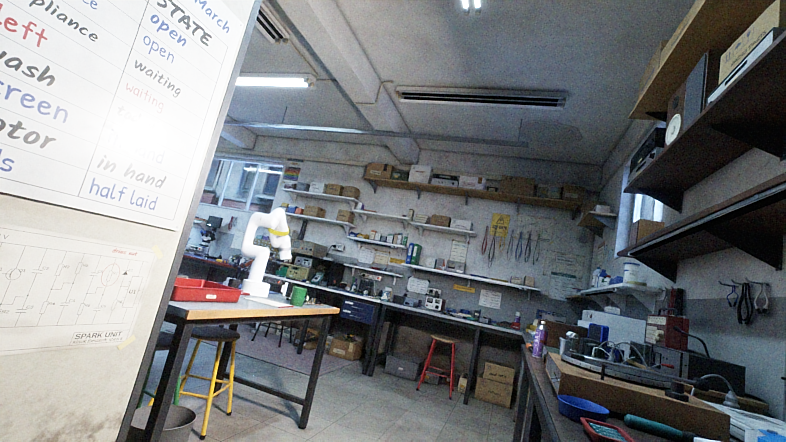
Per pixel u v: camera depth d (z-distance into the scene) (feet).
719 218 3.473
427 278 14.563
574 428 2.234
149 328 3.832
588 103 9.966
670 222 6.653
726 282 4.643
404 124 13.561
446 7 7.635
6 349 2.764
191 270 17.837
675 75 5.477
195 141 3.982
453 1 7.438
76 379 3.249
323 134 16.539
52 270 2.958
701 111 4.314
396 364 12.941
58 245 2.970
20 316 2.813
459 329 13.805
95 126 3.059
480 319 11.596
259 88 13.207
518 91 10.038
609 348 5.375
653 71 5.981
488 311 13.662
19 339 2.828
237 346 12.281
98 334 3.360
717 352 4.606
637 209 10.064
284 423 7.313
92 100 3.013
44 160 2.778
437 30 8.375
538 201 13.466
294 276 14.643
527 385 6.442
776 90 3.492
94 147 3.074
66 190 2.934
